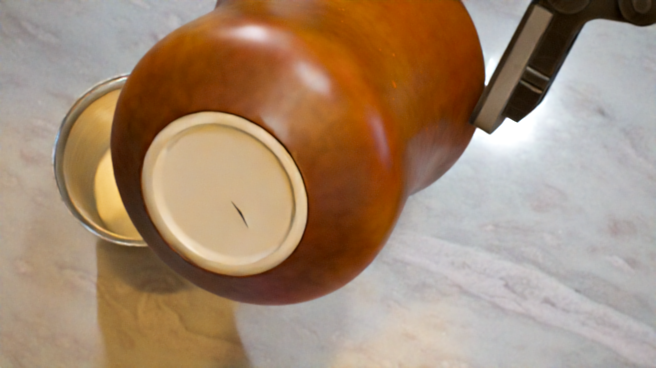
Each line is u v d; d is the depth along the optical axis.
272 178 0.397
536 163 0.785
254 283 0.412
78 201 0.714
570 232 0.780
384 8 0.435
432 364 0.767
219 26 0.401
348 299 0.772
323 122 0.393
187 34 0.404
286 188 0.397
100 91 0.702
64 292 0.769
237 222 0.405
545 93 0.456
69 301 0.769
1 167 0.779
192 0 0.796
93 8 0.794
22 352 0.764
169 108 0.400
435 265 0.775
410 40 0.434
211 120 0.394
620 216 0.782
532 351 0.769
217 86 0.395
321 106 0.393
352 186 0.397
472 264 0.776
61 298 0.769
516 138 0.787
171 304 0.770
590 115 0.790
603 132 0.789
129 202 0.420
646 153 0.787
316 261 0.406
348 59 0.400
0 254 0.772
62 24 0.792
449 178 0.783
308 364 0.766
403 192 0.410
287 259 0.402
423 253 0.776
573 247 0.778
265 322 0.769
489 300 0.773
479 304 0.773
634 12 0.429
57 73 0.788
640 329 0.772
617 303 0.774
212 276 0.414
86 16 0.793
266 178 0.397
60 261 0.772
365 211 0.401
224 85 0.395
